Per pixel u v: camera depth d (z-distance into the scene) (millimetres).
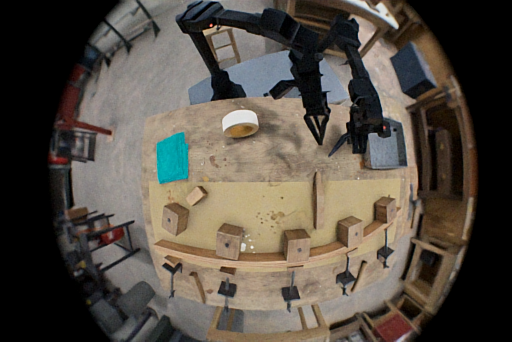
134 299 813
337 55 1072
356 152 302
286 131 408
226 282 365
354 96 216
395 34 985
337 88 580
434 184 940
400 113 1186
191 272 399
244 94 571
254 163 408
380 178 408
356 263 408
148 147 408
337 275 401
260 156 408
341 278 376
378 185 407
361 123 227
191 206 407
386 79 1186
